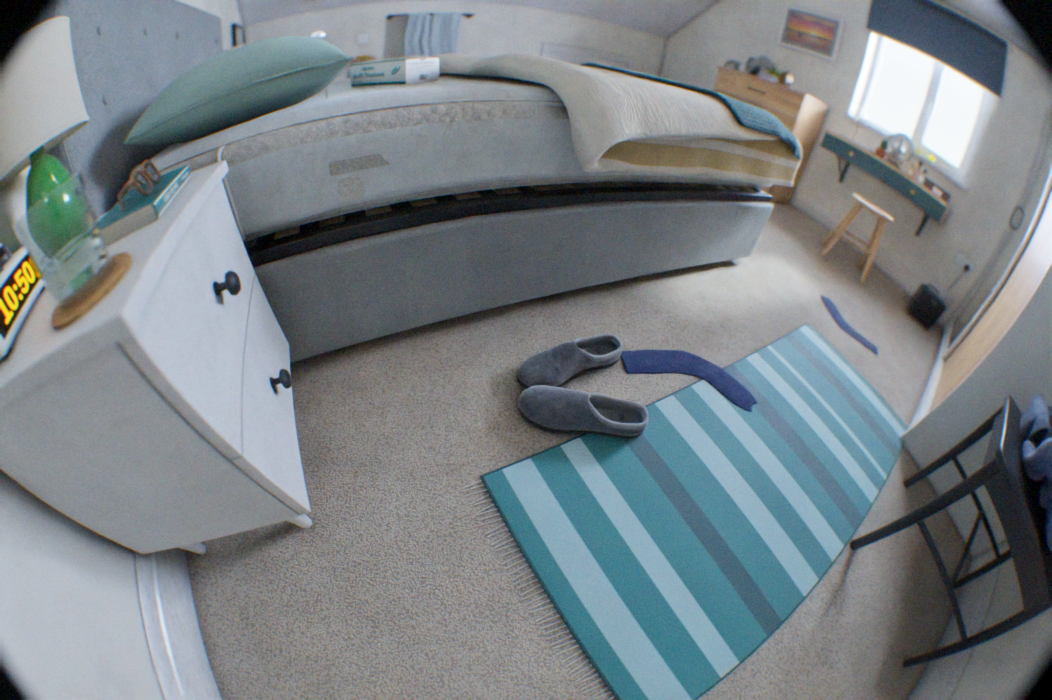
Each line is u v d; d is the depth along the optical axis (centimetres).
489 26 196.6
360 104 49.1
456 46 194.6
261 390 43.9
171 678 21.9
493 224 75.3
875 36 90.9
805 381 92.6
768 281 131.8
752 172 92.7
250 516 39.7
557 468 70.0
